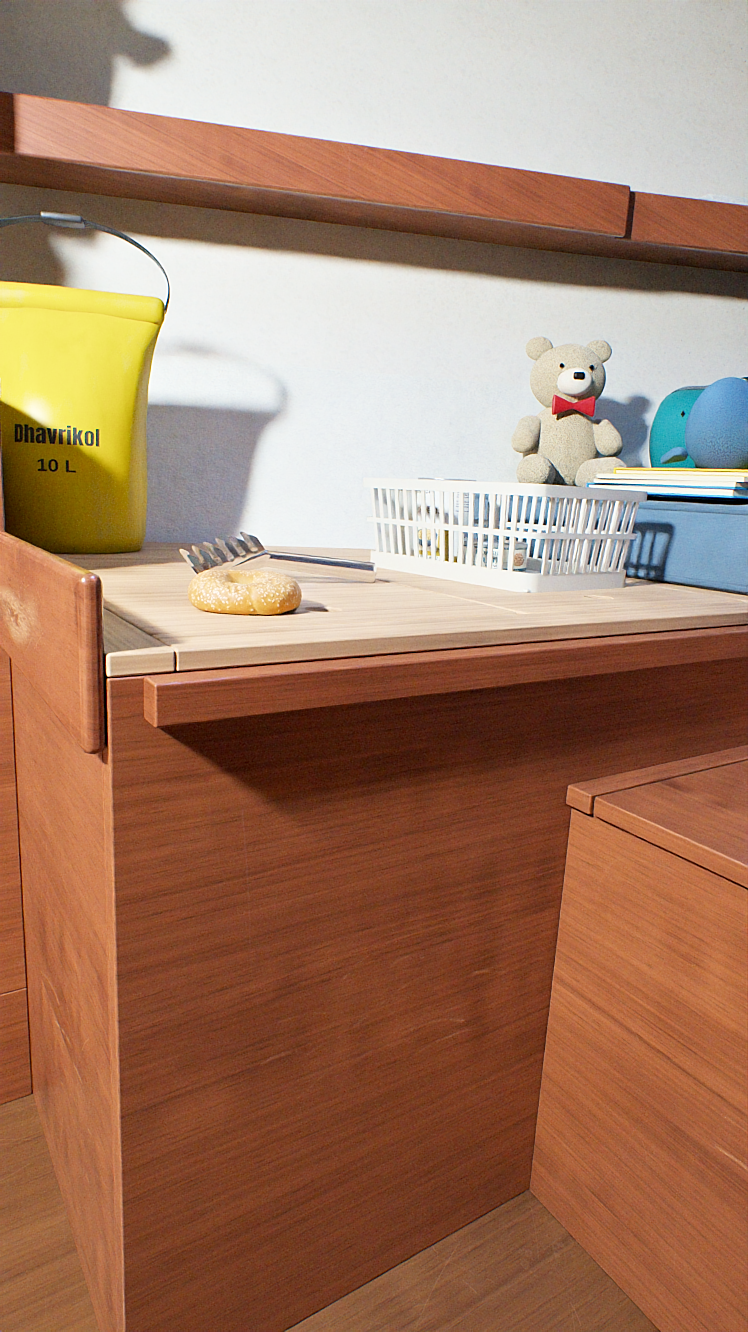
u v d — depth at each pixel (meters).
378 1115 0.637
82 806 0.531
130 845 0.476
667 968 0.612
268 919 0.541
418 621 0.610
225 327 1.294
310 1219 0.620
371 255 1.335
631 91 1.441
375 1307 0.652
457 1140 0.697
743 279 1.471
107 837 0.477
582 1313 0.655
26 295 0.980
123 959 0.489
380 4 1.349
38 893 0.720
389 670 0.526
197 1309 0.577
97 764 0.485
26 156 1.059
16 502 0.960
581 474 1.256
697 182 1.455
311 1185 0.613
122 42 1.244
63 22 1.225
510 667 0.585
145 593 0.685
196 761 0.488
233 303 1.295
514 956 0.688
